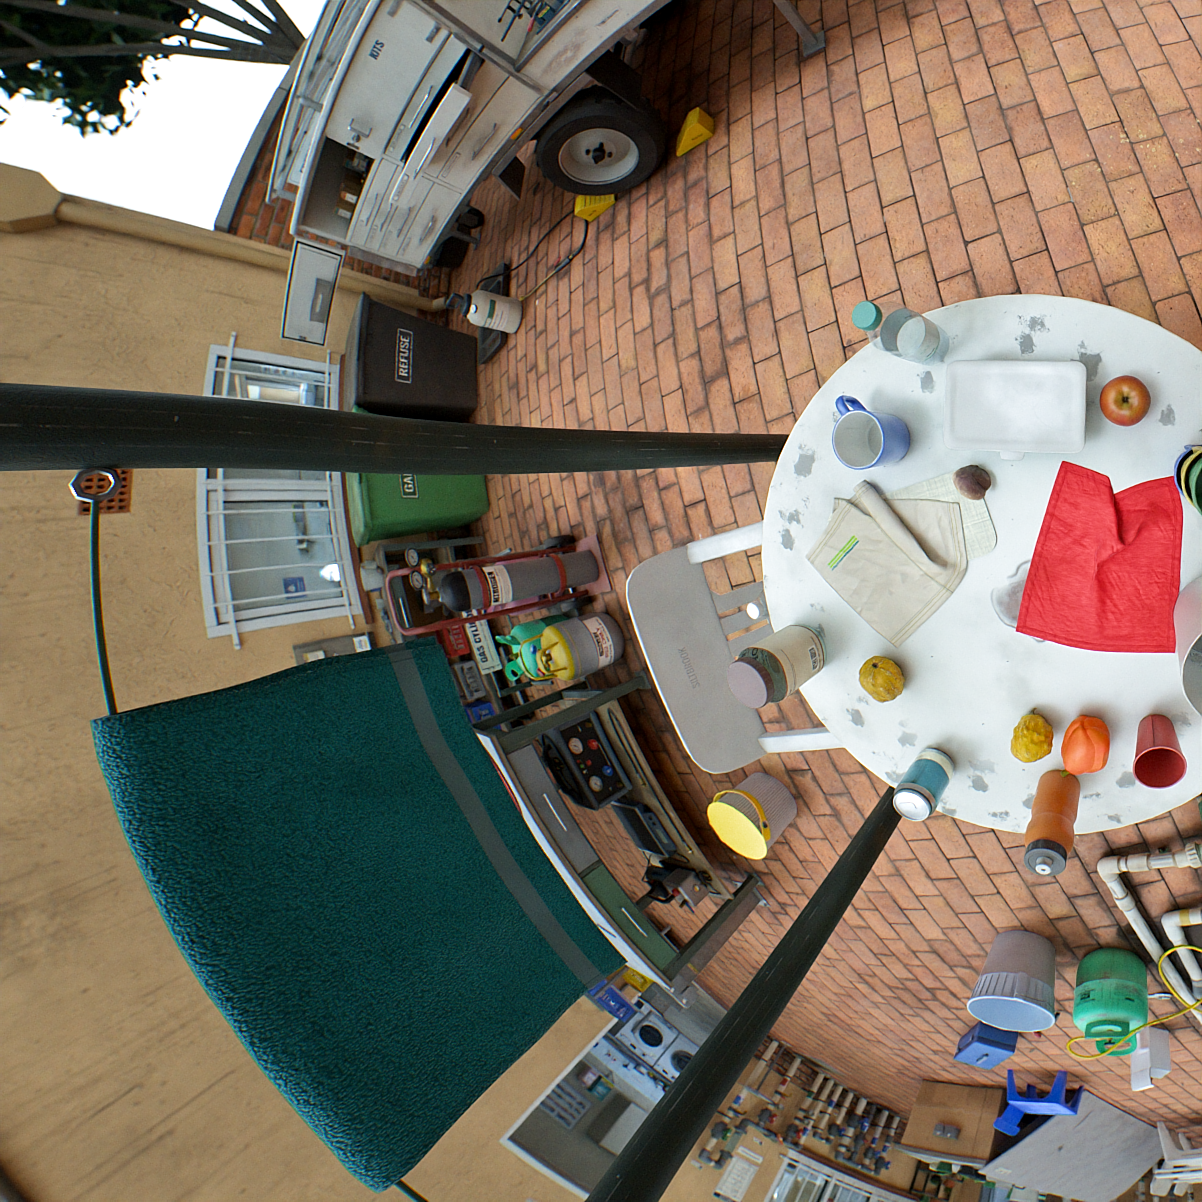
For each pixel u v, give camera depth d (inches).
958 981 48.50
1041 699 26.99
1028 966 42.91
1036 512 28.03
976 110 60.91
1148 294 58.56
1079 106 60.84
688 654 28.89
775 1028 42.06
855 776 52.90
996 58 61.71
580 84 36.60
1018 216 59.46
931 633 27.37
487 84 23.91
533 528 55.68
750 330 58.46
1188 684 21.23
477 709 38.89
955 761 26.56
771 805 47.81
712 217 60.10
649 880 35.94
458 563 29.83
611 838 48.97
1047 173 59.96
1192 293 58.52
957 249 59.13
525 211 61.59
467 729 5.51
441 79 15.90
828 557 27.62
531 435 14.81
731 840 42.12
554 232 60.76
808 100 61.58
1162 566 27.67
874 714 26.83
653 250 59.85
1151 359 28.77
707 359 58.16
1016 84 61.27
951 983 48.39
